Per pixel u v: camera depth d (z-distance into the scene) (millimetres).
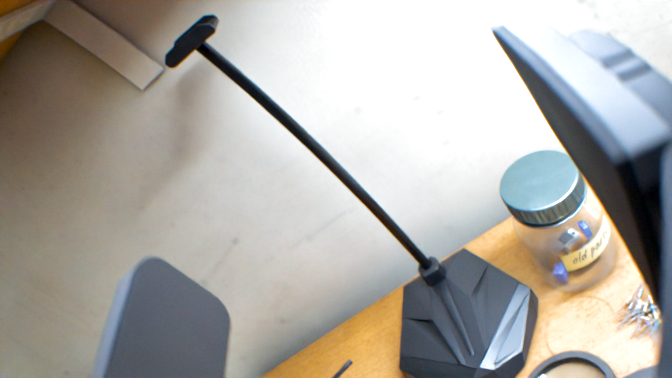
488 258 400
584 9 265
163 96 312
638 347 283
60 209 367
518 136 364
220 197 387
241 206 396
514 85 327
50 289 427
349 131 355
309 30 287
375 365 430
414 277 447
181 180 369
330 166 305
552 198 275
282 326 504
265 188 386
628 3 251
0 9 153
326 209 408
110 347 76
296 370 493
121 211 381
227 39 285
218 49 291
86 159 338
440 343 367
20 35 237
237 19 274
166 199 380
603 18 268
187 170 364
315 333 517
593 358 293
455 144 369
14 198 348
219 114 331
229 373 547
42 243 388
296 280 463
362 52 304
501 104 341
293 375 493
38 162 329
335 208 409
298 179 384
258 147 357
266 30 284
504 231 401
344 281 470
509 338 337
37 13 209
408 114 347
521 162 304
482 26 287
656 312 279
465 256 382
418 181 395
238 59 299
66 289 431
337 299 486
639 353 281
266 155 364
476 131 360
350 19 283
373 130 356
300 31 287
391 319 442
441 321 369
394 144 367
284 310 489
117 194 368
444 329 365
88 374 521
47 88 283
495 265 392
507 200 298
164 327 84
